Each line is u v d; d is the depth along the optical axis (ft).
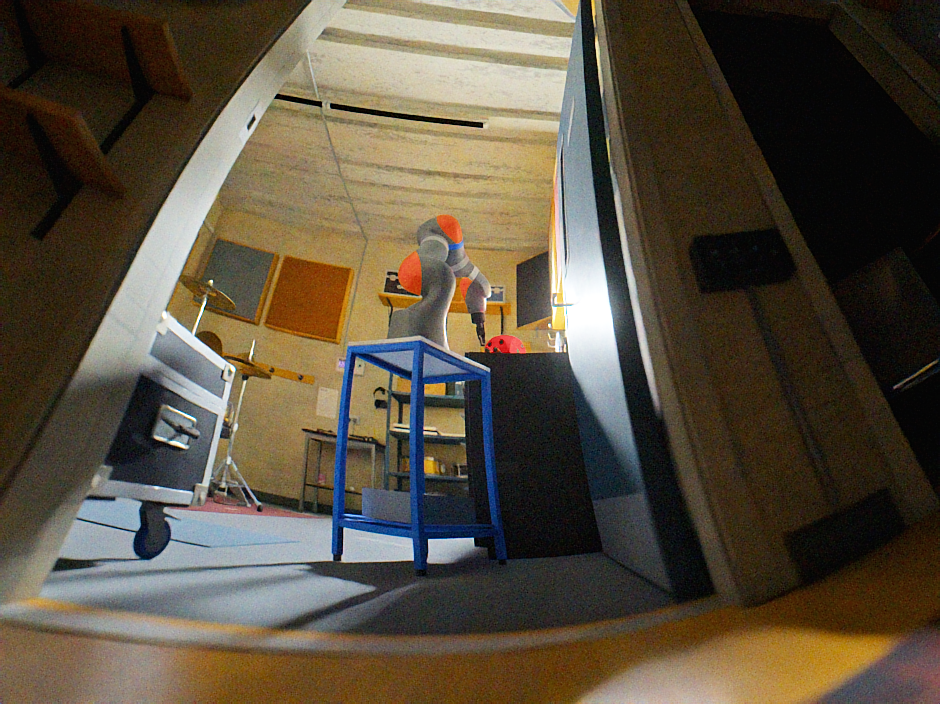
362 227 12.307
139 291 0.817
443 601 0.821
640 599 1.044
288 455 4.764
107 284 0.637
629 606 0.947
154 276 0.968
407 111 10.317
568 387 4.578
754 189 3.358
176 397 0.833
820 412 1.820
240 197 9.809
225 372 1.398
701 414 1.679
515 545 2.391
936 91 6.053
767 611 0.706
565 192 5.685
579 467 3.603
